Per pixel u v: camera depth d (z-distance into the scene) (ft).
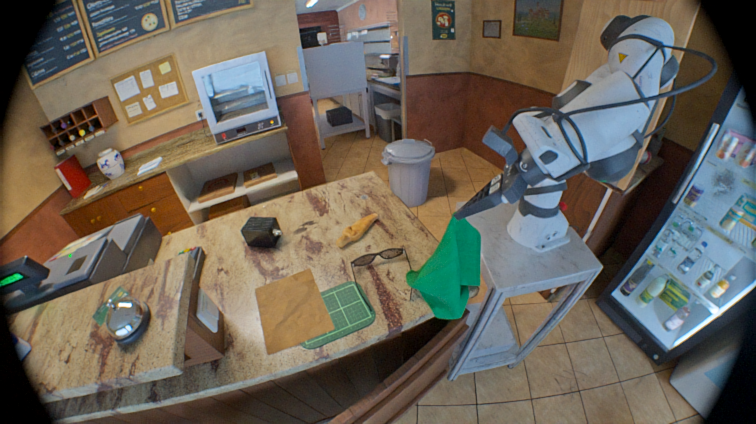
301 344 1.575
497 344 3.433
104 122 4.083
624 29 1.033
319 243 2.375
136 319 0.917
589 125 0.822
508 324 4.021
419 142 7.039
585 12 2.433
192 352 1.328
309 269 2.120
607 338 3.728
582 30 2.583
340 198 2.945
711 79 2.186
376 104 11.837
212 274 2.110
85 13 2.902
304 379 1.923
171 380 1.291
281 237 2.475
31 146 3.070
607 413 2.678
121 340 0.853
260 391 1.791
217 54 5.151
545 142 0.868
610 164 1.009
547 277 1.982
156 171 4.712
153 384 1.242
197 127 5.940
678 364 2.642
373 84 10.624
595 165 1.083
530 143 0.900
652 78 0.916
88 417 0.959
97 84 3.951
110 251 1.580
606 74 1.457
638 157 2.364
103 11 3.111
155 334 0.946
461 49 7.754
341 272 2.083
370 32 14.403
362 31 15.335
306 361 1.486
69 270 1.236
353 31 16.591
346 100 15.148
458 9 6.815
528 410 3.113
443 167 9.550
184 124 5.722
